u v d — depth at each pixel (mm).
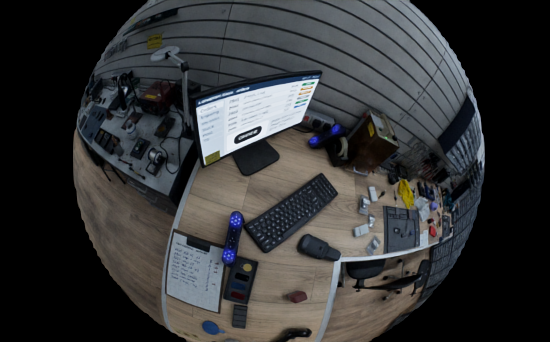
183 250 474
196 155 853
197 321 296
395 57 502
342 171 882
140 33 435
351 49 552
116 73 619
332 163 882
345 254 630
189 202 588
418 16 202
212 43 605
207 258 489
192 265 453
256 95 488
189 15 449
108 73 599
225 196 648
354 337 673
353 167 844
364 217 760
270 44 605
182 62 400
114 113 610
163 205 835
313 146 885
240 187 687
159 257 945
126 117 632
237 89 421
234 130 546
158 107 644
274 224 618
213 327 297
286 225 629
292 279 526
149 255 908
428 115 670
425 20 179
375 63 569
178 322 241
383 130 693
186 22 482
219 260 499
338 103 804
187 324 258
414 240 746
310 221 685
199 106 378
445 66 350
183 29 515
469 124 384
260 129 644
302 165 831
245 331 329
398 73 562
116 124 585
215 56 668
